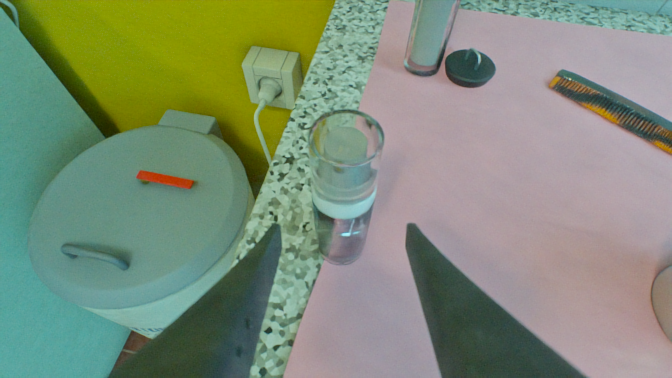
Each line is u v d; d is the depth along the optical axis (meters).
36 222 0.551
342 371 0.206
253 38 0.567
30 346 0.731
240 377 0.090
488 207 0.269
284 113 0.696
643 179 0.284
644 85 0.342
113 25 0.608
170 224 0.547
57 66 0.729
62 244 0.530
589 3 0.415
